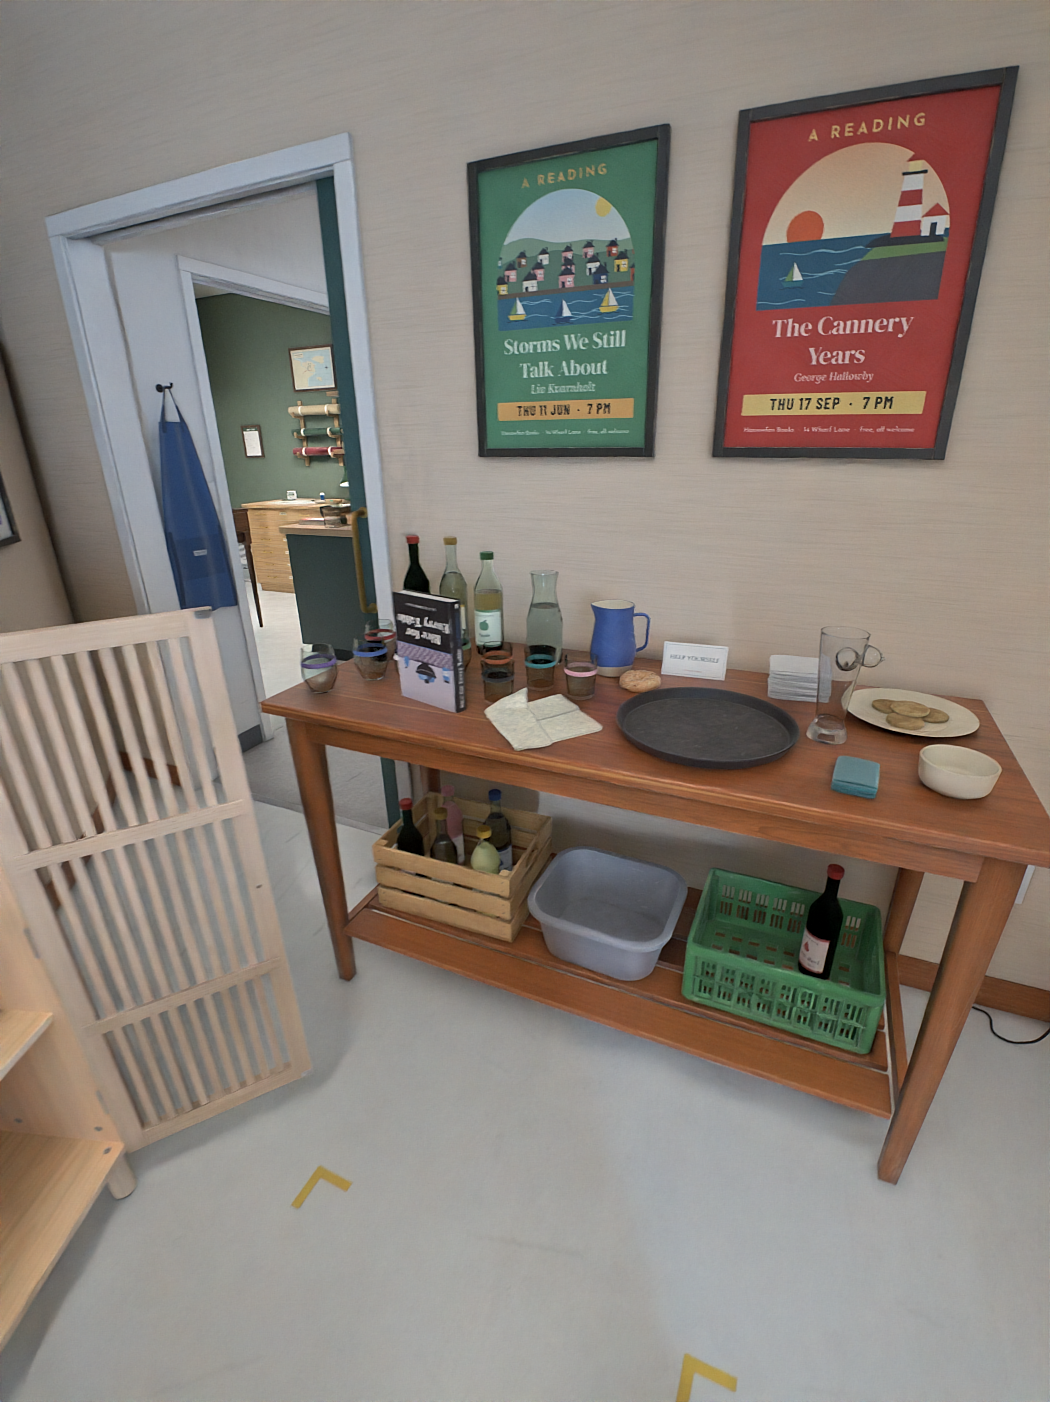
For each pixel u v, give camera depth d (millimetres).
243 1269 1118
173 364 2445
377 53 1398
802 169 1171
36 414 2296
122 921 1041
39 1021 1055
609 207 1323
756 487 1417
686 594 1569
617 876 1709
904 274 1168
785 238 1221
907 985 1700
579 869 1741
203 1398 952
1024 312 1125
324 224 1637
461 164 1416
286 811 2570
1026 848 870
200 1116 1242
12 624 1959
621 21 1203
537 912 1501
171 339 2421
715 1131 1350
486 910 1590
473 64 1332
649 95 1230
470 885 1579
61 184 1880
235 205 1767
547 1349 1013
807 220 1197
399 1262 1131
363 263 1593
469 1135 1350
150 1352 1003
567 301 1425
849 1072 1260
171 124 1663
